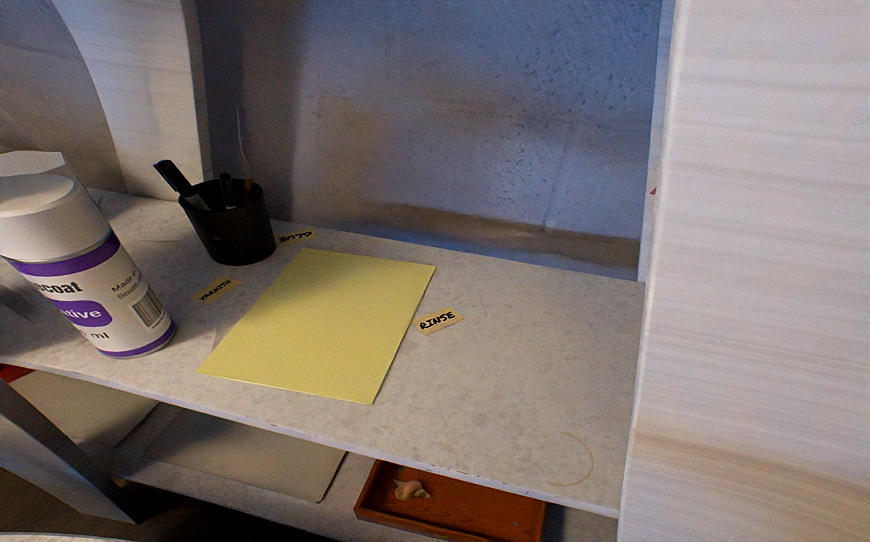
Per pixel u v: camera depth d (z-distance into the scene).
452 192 0.659
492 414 0.401
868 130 0.093
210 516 1.046
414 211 0.708
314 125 0.635
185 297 0.502
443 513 0.749
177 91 0.512
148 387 0.412
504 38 0.490
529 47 0.489
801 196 0.105
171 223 0.609
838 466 0.182
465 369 0.437
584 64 0.489
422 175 0.651
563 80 0.508
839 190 0.102
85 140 0.770
